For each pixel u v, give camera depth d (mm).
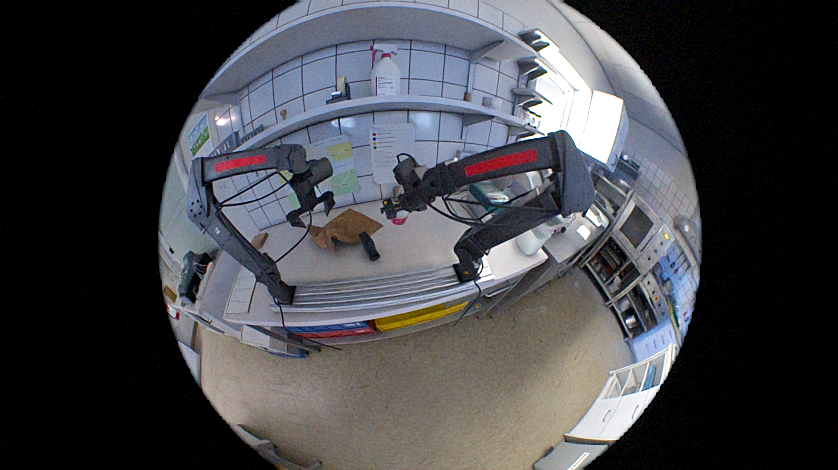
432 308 865
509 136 667
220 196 260
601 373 474
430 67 354
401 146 601
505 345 990
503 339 1030
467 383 786
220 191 247
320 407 476
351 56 229
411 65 333
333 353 851
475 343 1022
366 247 434
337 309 341
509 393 680
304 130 379
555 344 913
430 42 255
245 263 167
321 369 723
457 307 934
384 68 254
